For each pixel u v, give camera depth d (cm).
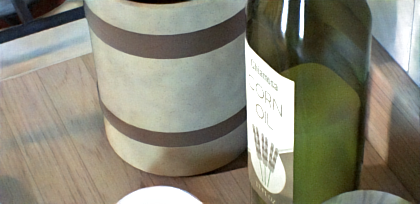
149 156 82.0
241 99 80.7
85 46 100.1
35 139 87.0
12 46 100.6
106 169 84.3
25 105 90.0
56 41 100.8
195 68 76.0
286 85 66.7
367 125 84.3
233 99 79.9
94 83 91.7
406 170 80.3
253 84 70.3
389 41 80.1
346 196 63.7
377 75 80.0
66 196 82.4
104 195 82.3
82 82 91.8
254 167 75.4
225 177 83.1
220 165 83.3
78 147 86.2
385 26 79.9
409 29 76.7
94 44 78.7
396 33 78.7
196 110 78.6
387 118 80.6
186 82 76.7
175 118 78.8
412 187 80.2
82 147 86.1
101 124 88.0
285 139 69.7
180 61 75.3
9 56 99.5
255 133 73.0
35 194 82.6
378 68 80.0
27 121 88.6
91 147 86.1
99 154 85.5
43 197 82.4
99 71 80.2
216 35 74.8
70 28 102.1
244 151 85.1
